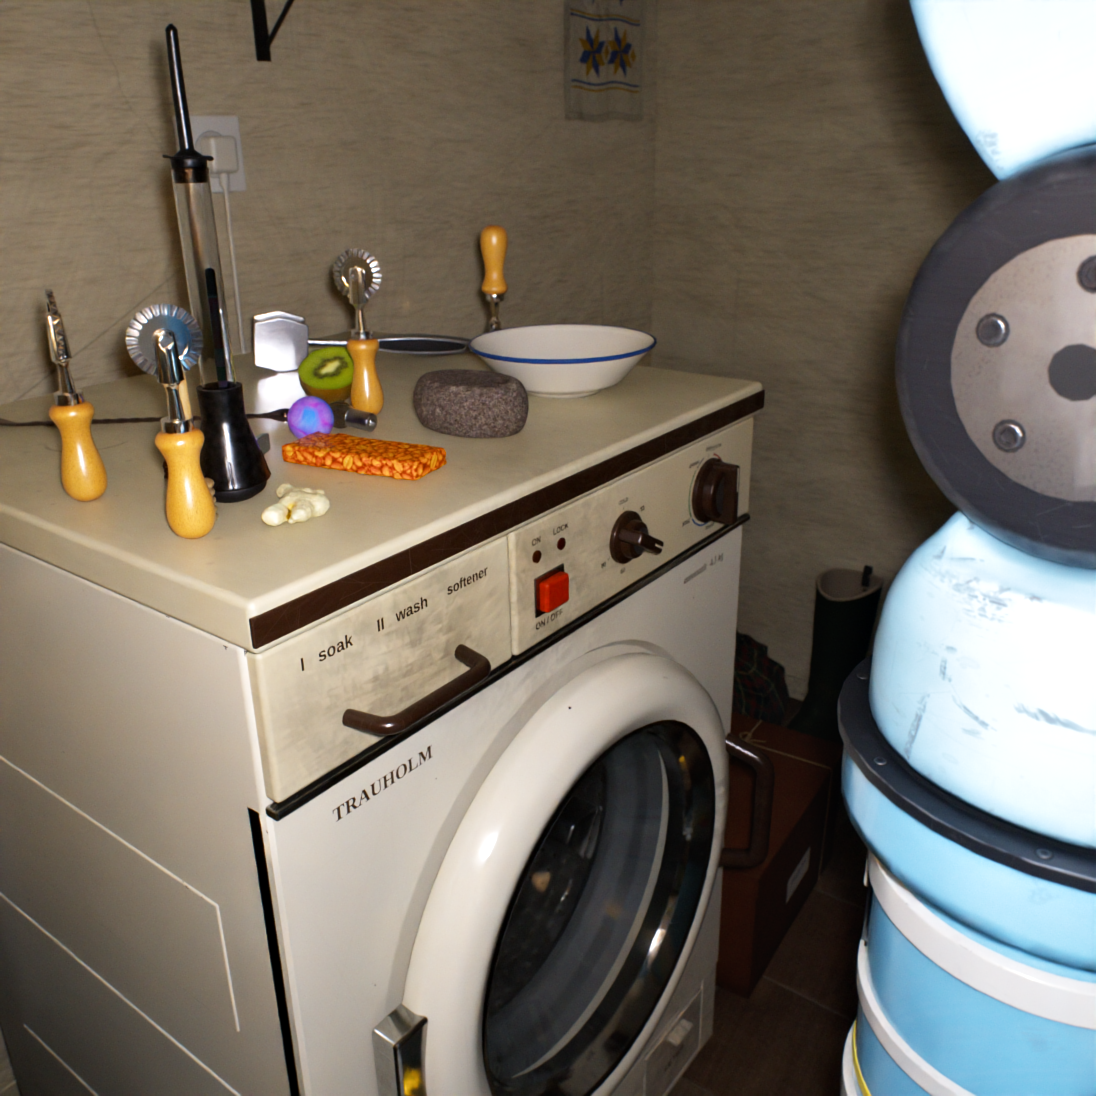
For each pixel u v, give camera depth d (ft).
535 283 5.537
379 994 2.312
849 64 5.360
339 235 4.396
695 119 5.976
